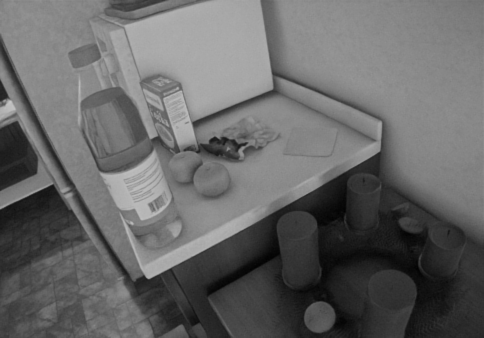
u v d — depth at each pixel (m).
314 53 0.690
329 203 0.594
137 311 1.394
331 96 0.704
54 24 0.909
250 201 0.520
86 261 1.693
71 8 0.914
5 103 1.767
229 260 0.526
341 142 0.608
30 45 0.898
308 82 0.756
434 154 0.519
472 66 0.395
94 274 1.609
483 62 0.379
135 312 1.391
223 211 0.512
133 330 1.316
